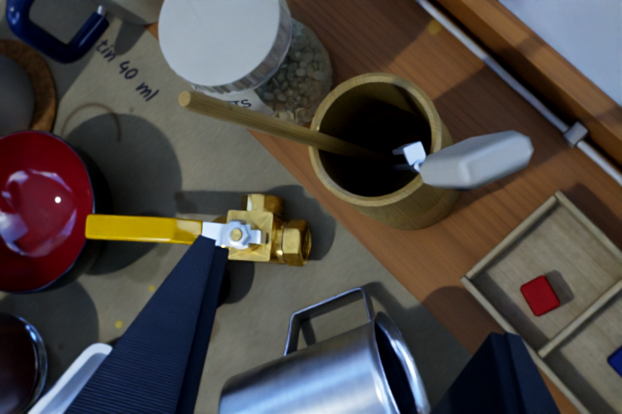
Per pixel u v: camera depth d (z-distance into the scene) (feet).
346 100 1.339
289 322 1.656
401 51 1.711
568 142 1.545
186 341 0.259
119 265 1.838
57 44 1.707
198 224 1.573
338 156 1.445
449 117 1.663
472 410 0.328
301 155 1.746
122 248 1.841
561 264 1.547
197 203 1.802
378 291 1.658
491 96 1.644
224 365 1.734
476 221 1.620
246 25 1.388
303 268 1.711
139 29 1.903
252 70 1.376
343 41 1.752
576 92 1.436
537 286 1.508
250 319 1.730
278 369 1.471
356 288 1.626
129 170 1.862
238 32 1.390
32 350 1.797
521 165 0.909
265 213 1.617
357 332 1.452
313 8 1.783
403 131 1.647
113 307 1.828
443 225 1.638
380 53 1.724
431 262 1.635
